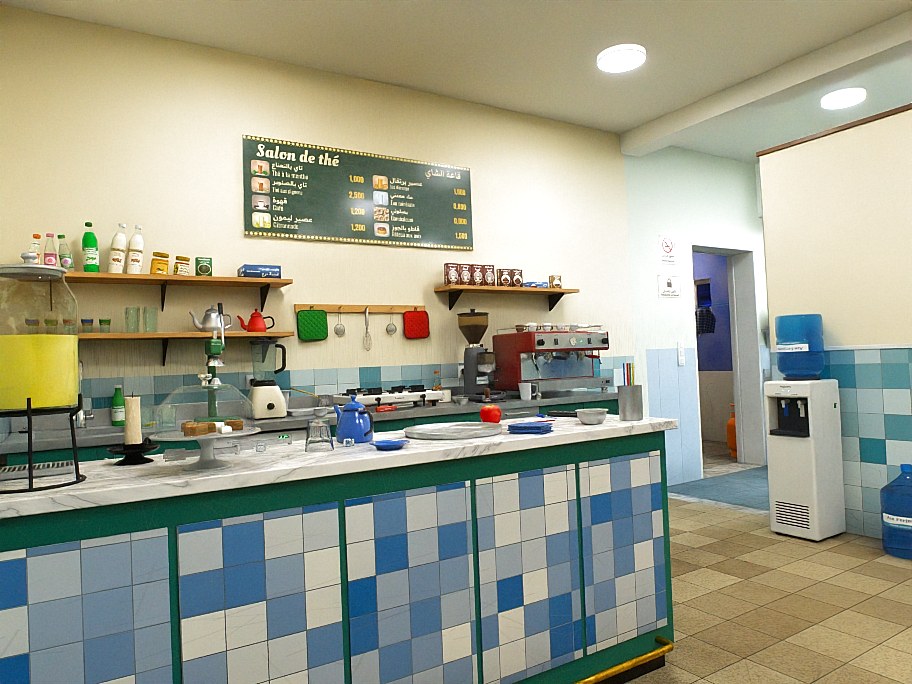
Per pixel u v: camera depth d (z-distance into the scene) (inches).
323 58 152.97
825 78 158.81
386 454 68.62
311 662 63.82
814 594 116.80
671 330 222.97
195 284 138.42
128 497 54.78
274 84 152.38
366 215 162.77
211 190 143.53
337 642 65.35
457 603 73.10
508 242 187.12
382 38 144.65
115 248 127.52
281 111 152.99
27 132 125.26
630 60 156.82
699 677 88.90
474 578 74.76
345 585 66.37
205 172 143.02
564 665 81.25
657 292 220.12
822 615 107.44
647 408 214.64
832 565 131.81
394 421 138.97
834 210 156.05
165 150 138.77
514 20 139.09
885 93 186.27
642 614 88.74
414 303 169.61
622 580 87.01
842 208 154.41
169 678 56.90
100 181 131.77
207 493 59.68
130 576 55.71
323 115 158.62
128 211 134.32
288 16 133.72
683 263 228.18
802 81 160.58
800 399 154.14
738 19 141.71
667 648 86.63
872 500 149.49
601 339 176.30
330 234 157.38
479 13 135.70
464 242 178.17
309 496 64.84
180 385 138.10
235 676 59.91
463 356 176.92
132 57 136.08
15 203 123.67
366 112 164.92
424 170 172.49
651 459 91.16
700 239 233.95
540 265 193.09
